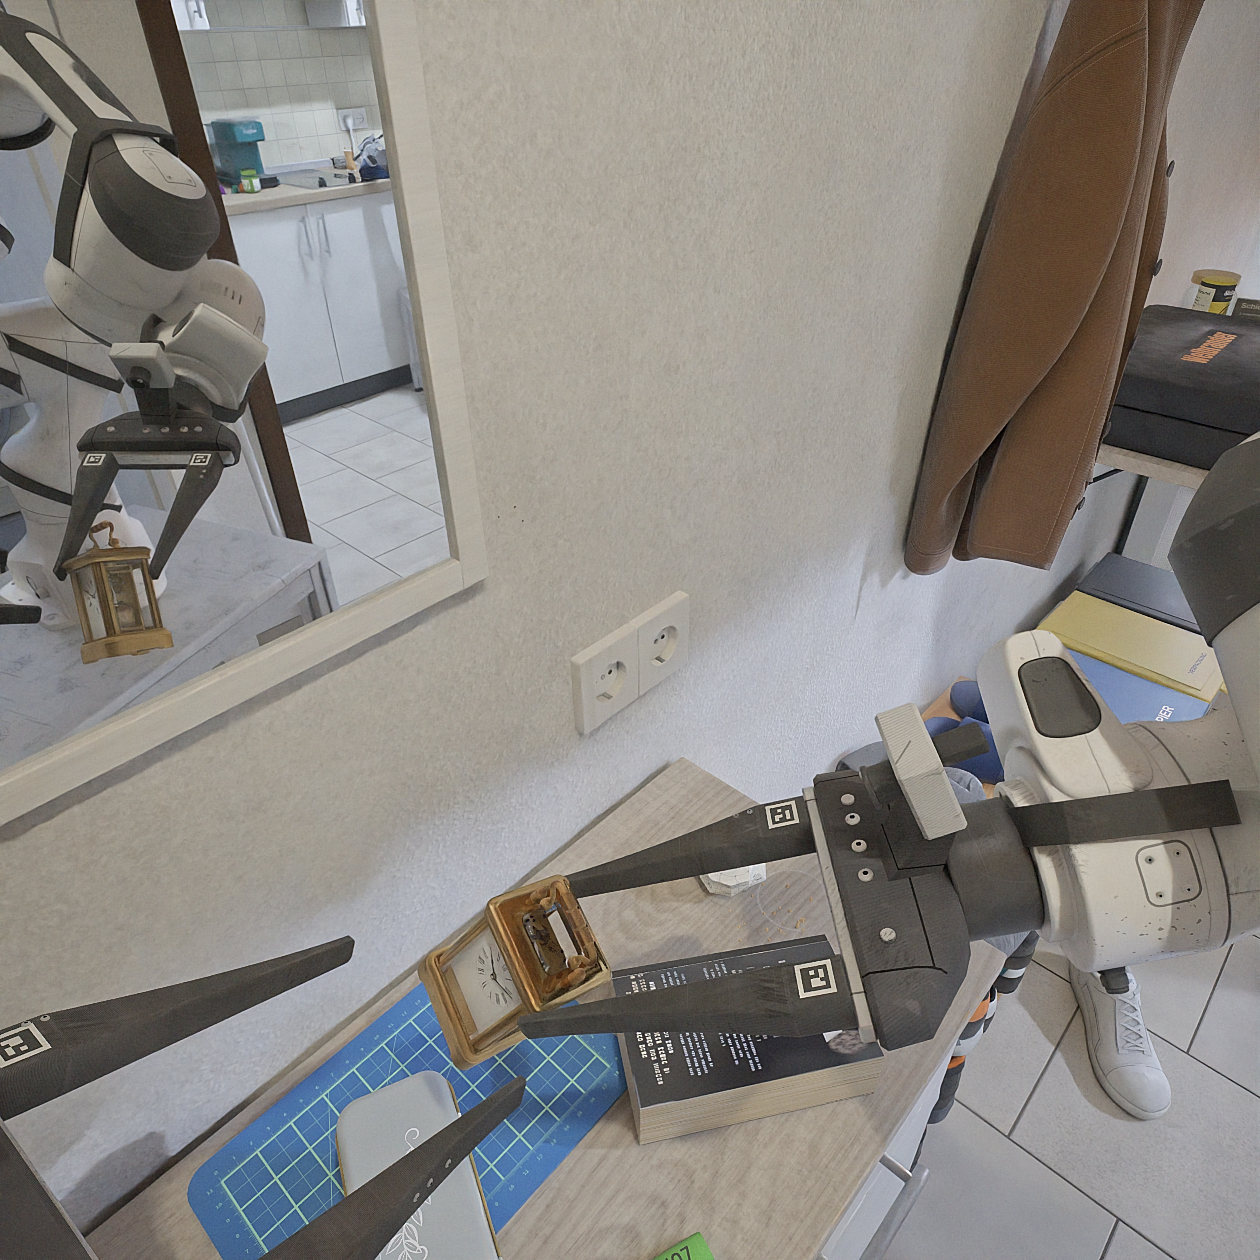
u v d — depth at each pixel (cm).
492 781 70.9
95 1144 55.1
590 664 72.7
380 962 69.2
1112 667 167.7
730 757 102.9
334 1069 64.1
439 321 48.8
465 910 75.0
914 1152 91.0
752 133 64.0
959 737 31.9
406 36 41.4
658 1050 59.9
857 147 74.4
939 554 111.3
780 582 95.0
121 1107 55.5
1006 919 32.8
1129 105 79.2
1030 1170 136.7
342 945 35.7
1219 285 151.2
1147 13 77.1
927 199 86.6
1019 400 93.8
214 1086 60.9
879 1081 63.2
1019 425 97.3
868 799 37.5
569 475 63.6
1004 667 33.7
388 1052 65.1
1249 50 147.3
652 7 53.0
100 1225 56.4
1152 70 79.8
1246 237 202.1
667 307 64.4
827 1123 60.9
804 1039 60.6
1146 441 127.8
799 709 112.8
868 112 73.6
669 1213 56.5
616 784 85.7
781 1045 60.3
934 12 75.1
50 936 47.3
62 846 45.8
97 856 47.5
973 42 81.6
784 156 67.7
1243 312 152.1
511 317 54.2
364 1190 25.2
